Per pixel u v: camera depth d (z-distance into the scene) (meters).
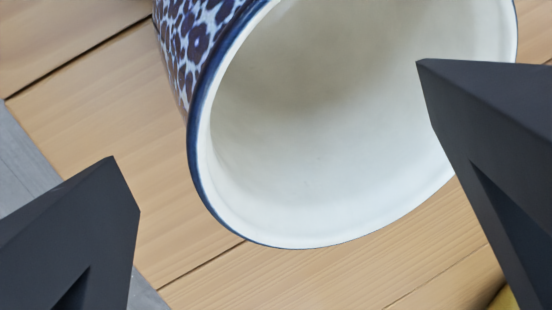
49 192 0.084
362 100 0.206
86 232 0.083
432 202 0.345
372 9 0.207
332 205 0.184
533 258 0.063
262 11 0.126
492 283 0.438
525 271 0.063
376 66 0.206
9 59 0.200
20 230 0.071
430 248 0.372
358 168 0.193
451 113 0.075
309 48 0.223
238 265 0.308
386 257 0.358
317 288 0.348
